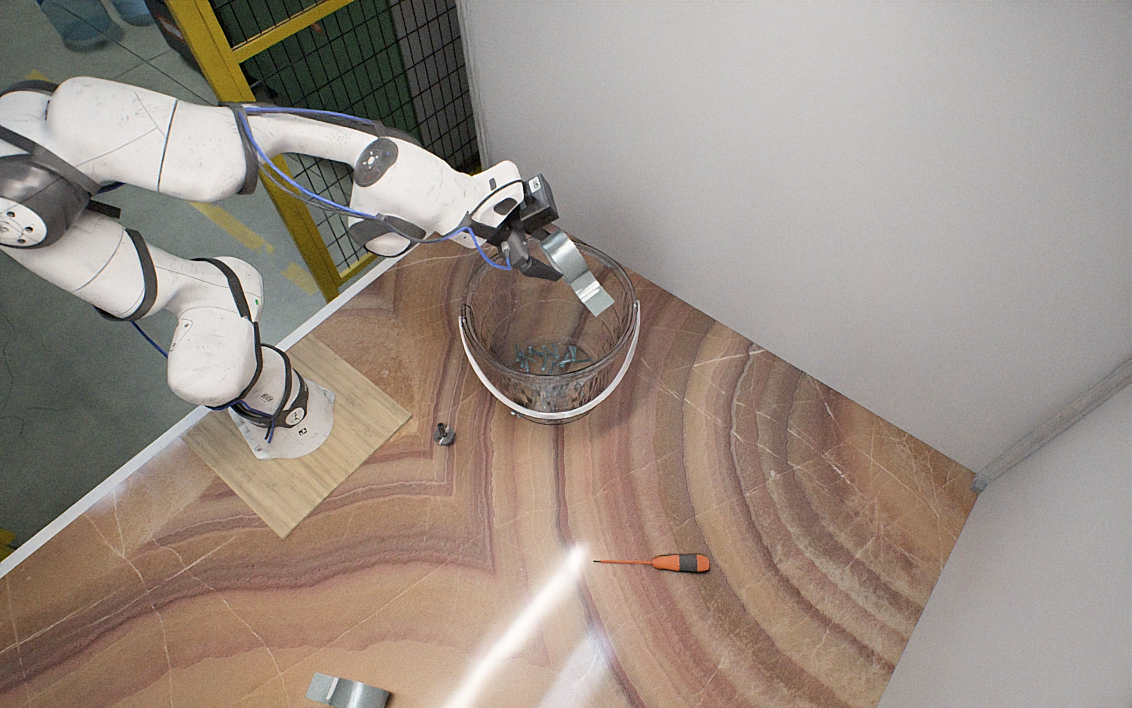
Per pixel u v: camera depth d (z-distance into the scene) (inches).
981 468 47.50
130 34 132.77
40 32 133.46
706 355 54.17
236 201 105.80
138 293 33.72
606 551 45.30
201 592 44.04
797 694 40.34
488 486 48.00
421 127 91.67
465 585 44.13
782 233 44.68
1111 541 26.89
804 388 52.35
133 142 27.12
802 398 51.84
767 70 37.15
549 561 44.96
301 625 42.83
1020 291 36.24
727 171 44.12
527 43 48.25
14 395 86.11
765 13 34.96
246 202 105.65
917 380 45.76
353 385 52.46
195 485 48.26
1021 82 29.40
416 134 92.11
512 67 51.14
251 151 28.36
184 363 35.80
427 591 43.93
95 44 130.90
